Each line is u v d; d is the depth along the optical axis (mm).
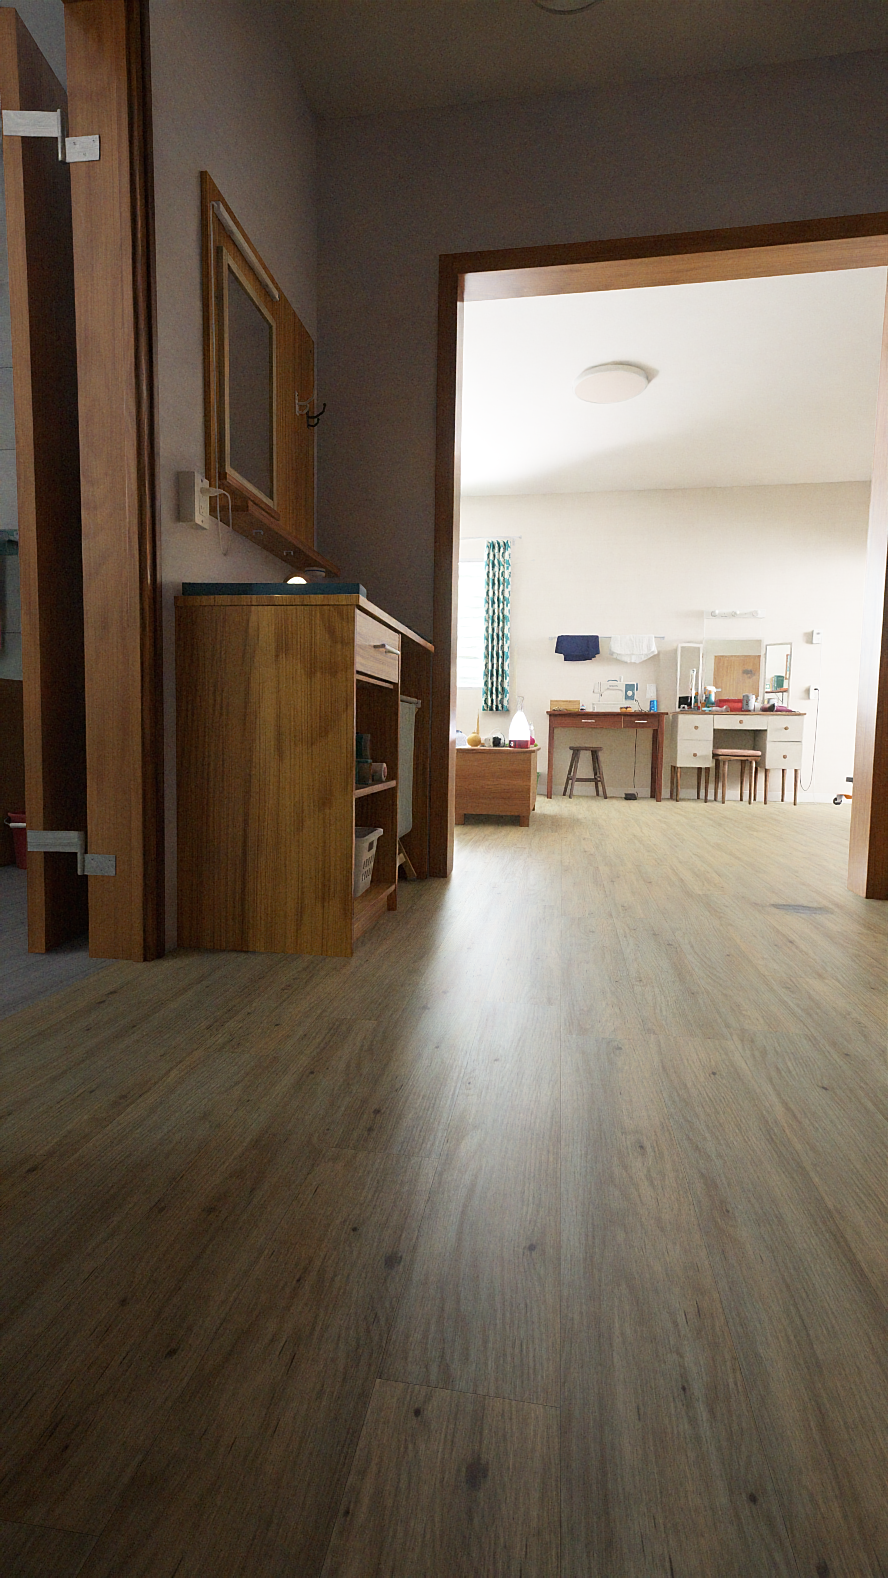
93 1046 1303
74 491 1907
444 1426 607
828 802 6621
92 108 1662
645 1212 876
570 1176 942
